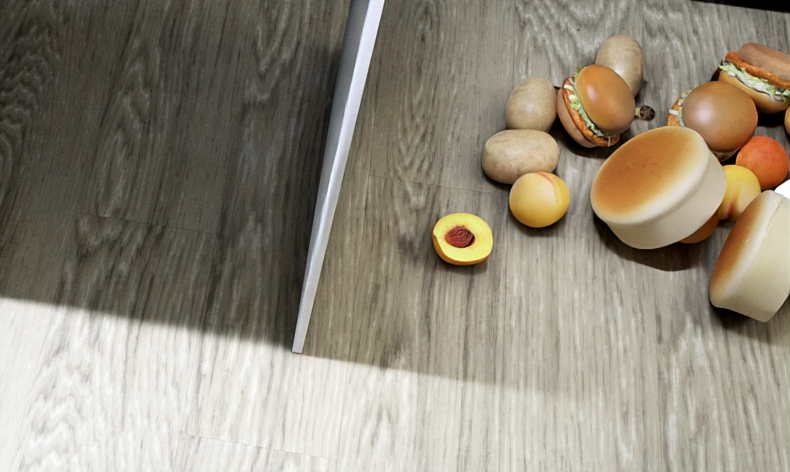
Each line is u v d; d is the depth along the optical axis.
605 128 1.635
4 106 1.732
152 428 1.469
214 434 1.465
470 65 1.779
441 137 1.708
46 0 1.842
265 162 1.683
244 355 1.523
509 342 1.535
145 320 1.548
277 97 1.744
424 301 1.566
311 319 1.551
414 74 1.769
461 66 1.778
